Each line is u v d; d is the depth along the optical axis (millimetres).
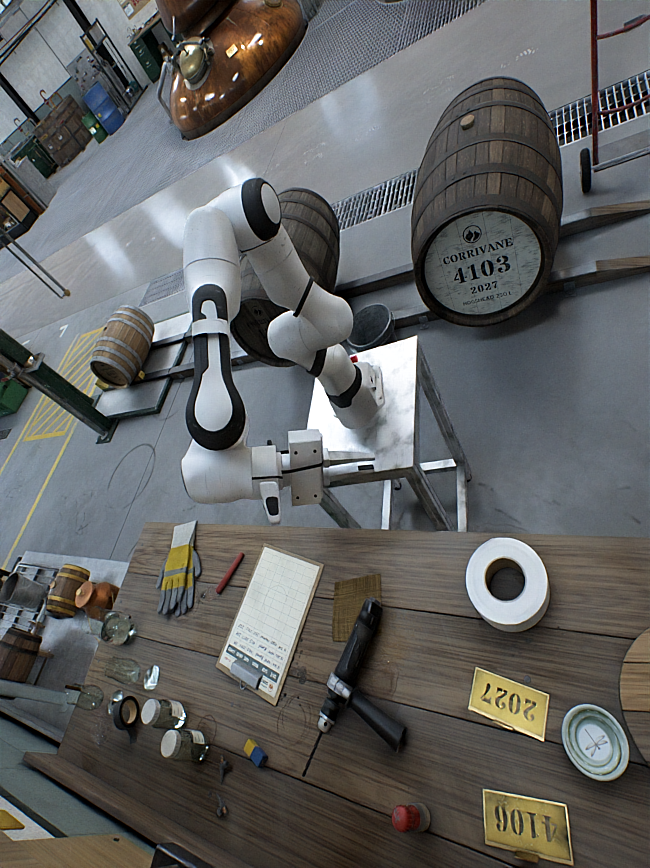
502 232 1865
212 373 721
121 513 3301
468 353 2375
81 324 5755
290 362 2877
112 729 1265
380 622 1018
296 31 6713
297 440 786
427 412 2329
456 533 1028
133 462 3550
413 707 922
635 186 2338
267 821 941
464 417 2202
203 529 1464
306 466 806
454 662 904
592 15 2017
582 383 1977
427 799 819
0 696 1721
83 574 1900
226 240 818
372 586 1069
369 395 1333
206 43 6369
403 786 848
